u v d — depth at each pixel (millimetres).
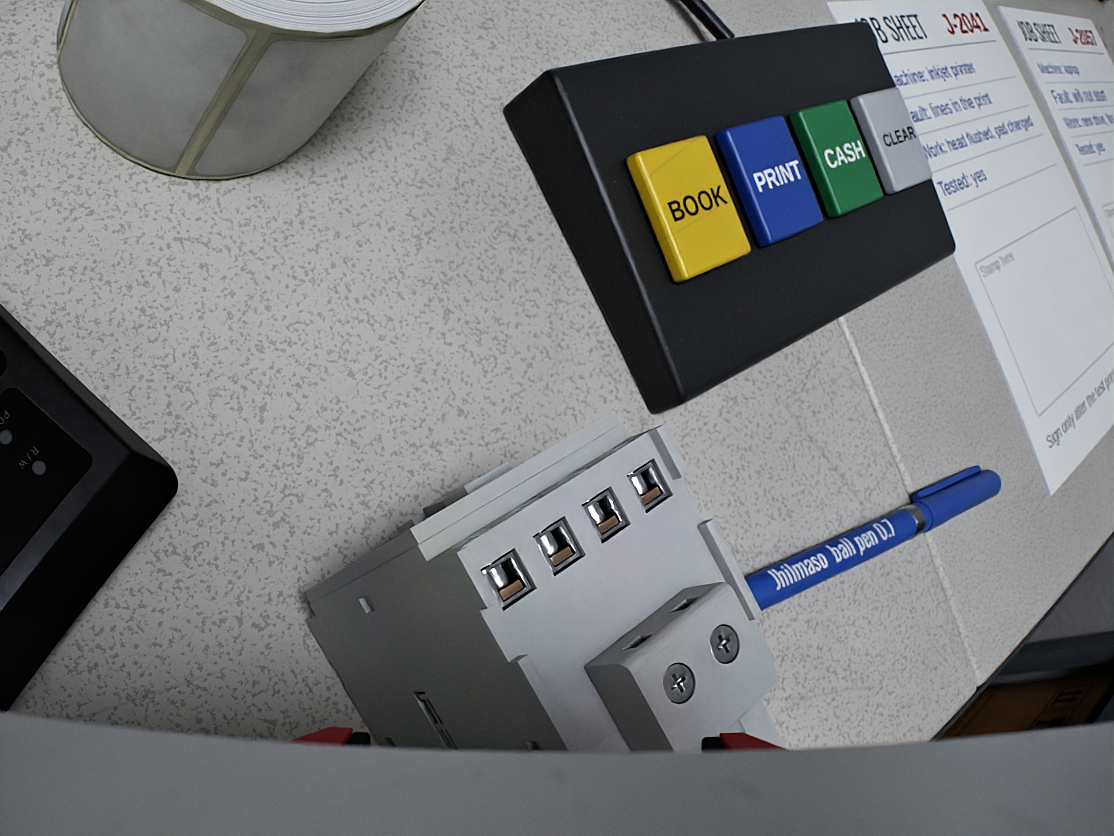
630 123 254
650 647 147
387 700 186
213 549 193
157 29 161
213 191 210
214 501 195
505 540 150
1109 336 433
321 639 197
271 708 191
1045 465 369
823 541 288
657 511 167
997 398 361
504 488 160
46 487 158
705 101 272
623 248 247
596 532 160
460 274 241
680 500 170
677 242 249
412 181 239
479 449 232
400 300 230
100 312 190
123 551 170
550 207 261
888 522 293
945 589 319
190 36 160
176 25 158
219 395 201
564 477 167
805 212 282
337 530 209
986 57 432
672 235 248
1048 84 469
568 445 169
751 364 270
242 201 213
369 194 232
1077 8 545
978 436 347
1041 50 478
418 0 176
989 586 332
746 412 283
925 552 315
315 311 217
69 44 183
